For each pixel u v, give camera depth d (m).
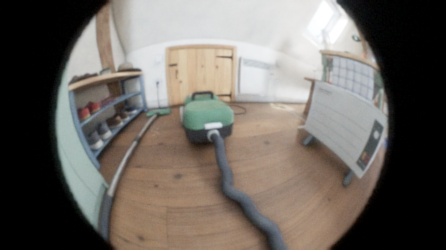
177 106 1.121
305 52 0.995
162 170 0.350
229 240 0.140
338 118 0.286
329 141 0.345
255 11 0.562
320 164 0.337
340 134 0.274
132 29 0.442
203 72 1.047
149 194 0.239
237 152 0.476
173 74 0.977
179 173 0.350
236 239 0.142
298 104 1.462
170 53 0.861
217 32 0.816
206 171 0.372
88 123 0.296
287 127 0.705
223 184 0.281
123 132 0.568
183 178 0.331
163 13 0.452
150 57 0.811
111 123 0.460
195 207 0.234
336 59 0.310
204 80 1.090
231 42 0.944
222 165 0.326
